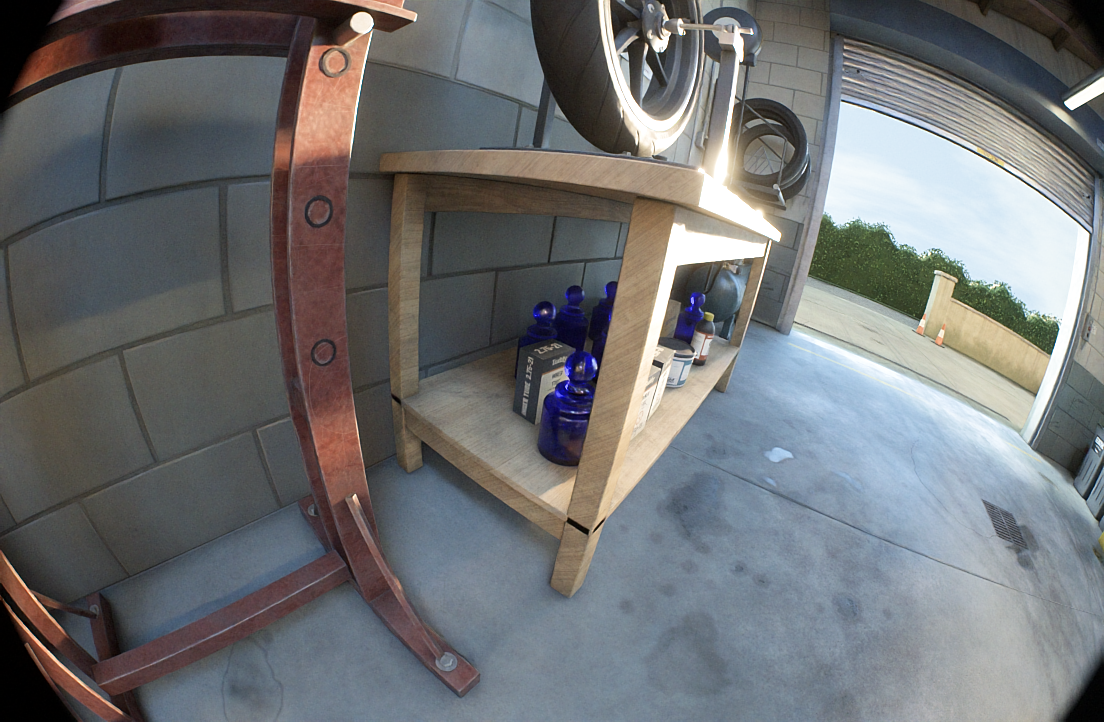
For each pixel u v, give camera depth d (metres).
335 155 0.271
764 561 0.752
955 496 0.970
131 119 0.194
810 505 0.948
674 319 1.505
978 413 1.973
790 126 1.722
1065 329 1.173
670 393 1.018
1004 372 4.544
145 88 0.189
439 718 0.372
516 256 1.046
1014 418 2.073
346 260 0.637
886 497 0.985
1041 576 0.415
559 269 1.244
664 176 0.343
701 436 1.243
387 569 0.420
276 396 0.591
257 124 0.388
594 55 0.454
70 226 0.161
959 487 1.027
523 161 0.430
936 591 0.575
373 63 0.501
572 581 0.610
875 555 0.743
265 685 0.304
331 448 0.376
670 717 0.415
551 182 0.445
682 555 0.765
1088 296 0.840
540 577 0.672
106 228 0.226
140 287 0.311
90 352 0.242
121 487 0.306
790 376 1.925
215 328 0.452
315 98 0.229
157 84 0.204
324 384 0.347
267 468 0.605
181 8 0.078
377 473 0.841
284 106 0.256
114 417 0.295
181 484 0.429
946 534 0.778
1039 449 1.409
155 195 0.289
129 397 0.322
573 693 0.454
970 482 1.059
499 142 0.830
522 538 0.759
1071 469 1.070
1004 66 0.742
